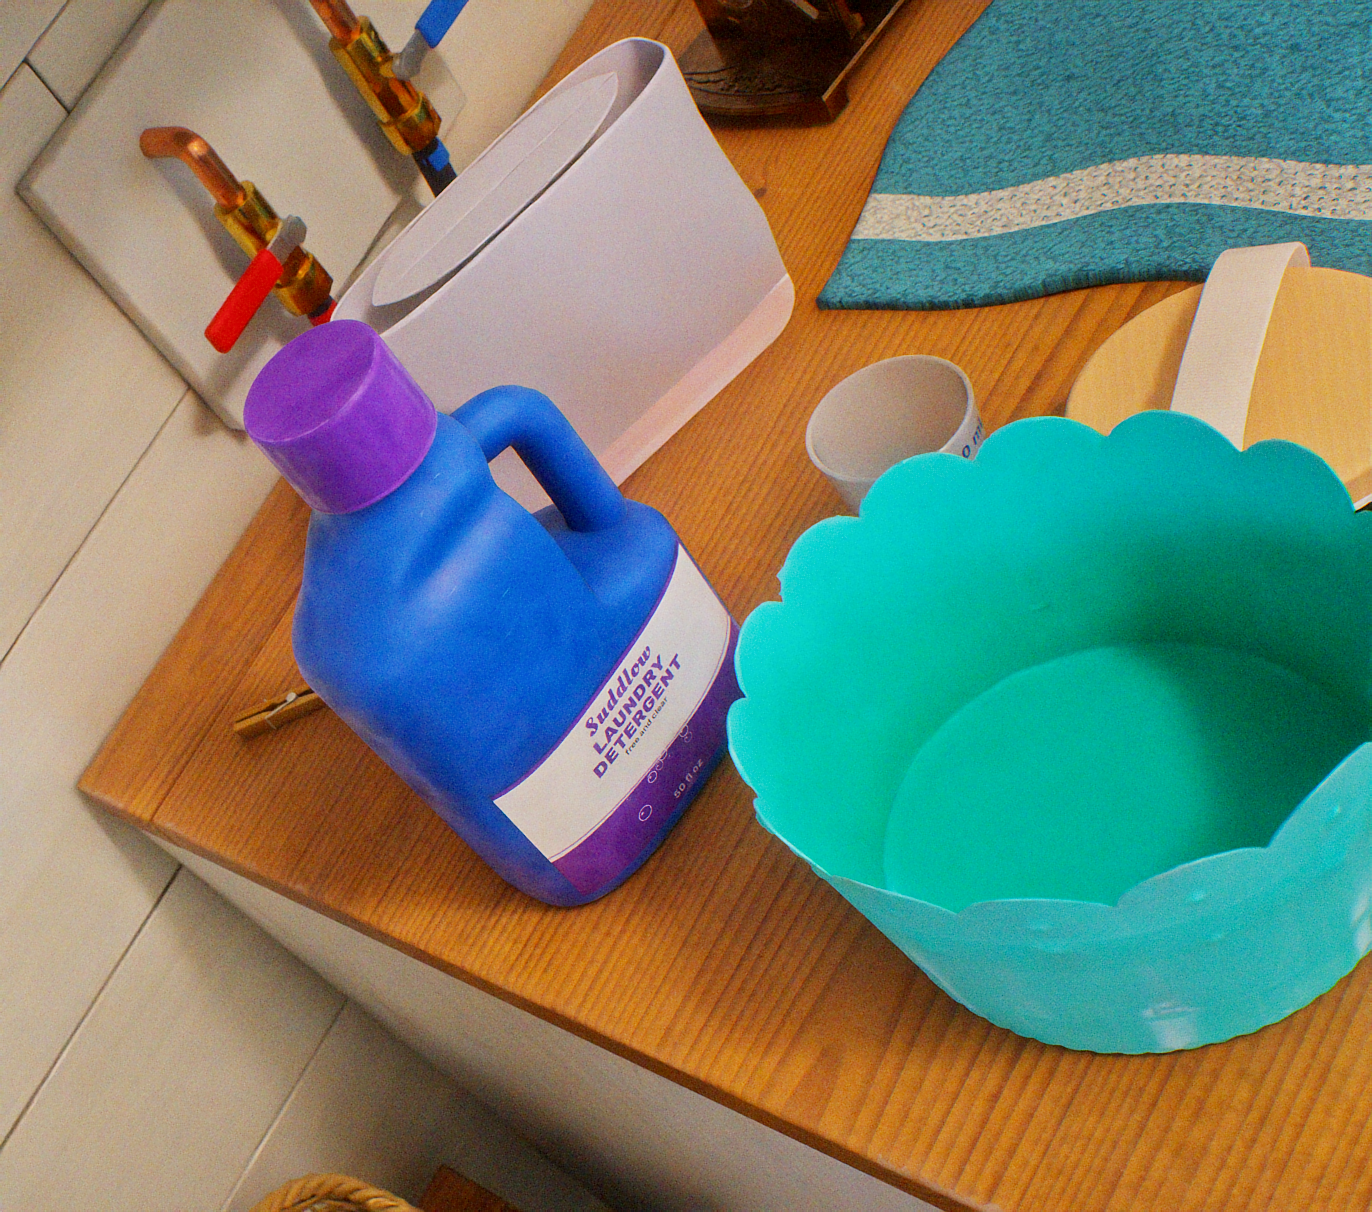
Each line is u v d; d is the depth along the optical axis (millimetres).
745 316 809
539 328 739
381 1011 1102
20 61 850
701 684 680
